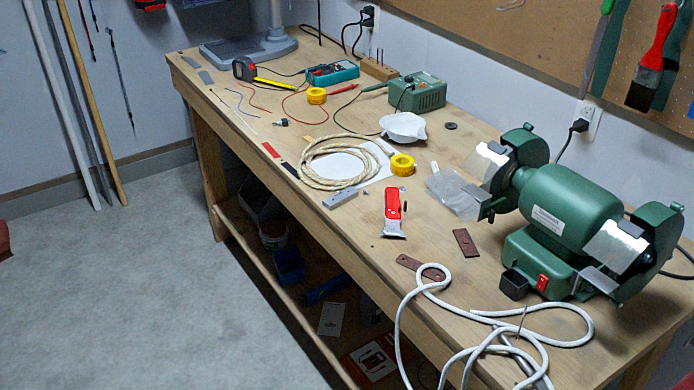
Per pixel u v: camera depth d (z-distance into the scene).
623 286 0.905
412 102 1.610
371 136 1.552
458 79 1.685
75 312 2.197
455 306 1.040
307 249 2.179
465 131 1.576
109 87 2.638
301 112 1.668
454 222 1.243
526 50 1.398
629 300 1.051
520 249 1.062
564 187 0.989
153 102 2.801
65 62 2.399
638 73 1.106
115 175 2.679
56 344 2.068
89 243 2.536
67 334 2.107
